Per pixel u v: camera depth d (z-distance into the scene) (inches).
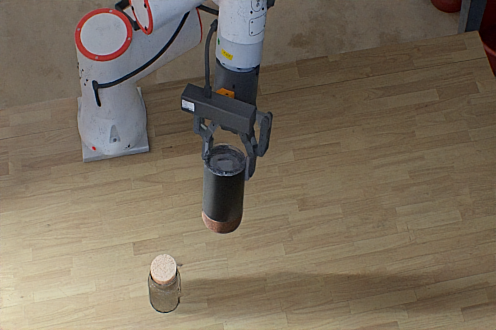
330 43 140.31
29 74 136.93
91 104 85.67
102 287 81.95
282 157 88.72
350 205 86.24
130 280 82.30
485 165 88.51
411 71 93.87
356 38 140.83
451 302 81.58
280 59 138.74
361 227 85.12
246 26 67.47
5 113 90.88
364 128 90.44
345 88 92.76
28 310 80.82
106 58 82.07
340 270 82.98
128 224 85.04
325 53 139.37
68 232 84.57
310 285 82.24
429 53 95.01
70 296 81.50
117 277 82.43
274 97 92.13
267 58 138.80
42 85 135.98
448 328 80.39
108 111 85.65
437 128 90.52
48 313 80.70
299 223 85.26
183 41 86.07
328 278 82.59
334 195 86.74
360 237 84.62
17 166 87.94
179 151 88.94
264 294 81.78
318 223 85.28
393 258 83.62
